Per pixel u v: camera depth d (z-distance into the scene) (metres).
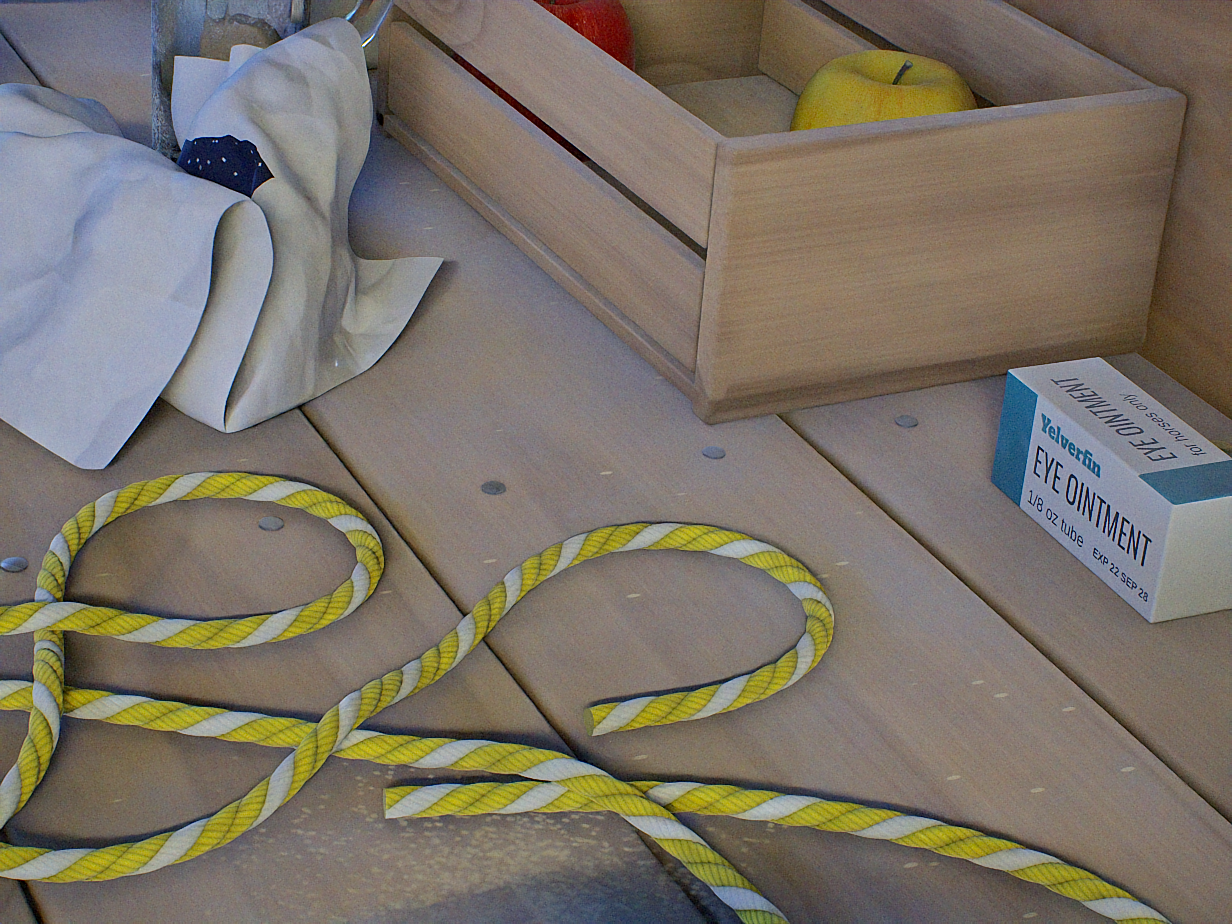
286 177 0.907
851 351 0.930
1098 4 0.997
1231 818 0.735
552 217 0.997
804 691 0.772
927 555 0.848
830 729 0.755
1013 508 0.880
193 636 0.760
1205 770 0.751
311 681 0.758
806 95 1.024
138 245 0.868
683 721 0.754
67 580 0.797
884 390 0.945
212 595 0.795
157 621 0.760
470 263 1.023
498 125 1.027
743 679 0.759
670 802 0.707
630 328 0.956
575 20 1.062
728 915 0.677
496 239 1.045
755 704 0.764
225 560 0.814
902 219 0.914
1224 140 0.943
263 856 0.684
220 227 0.877
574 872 0.688
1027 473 0.872
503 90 1.067
